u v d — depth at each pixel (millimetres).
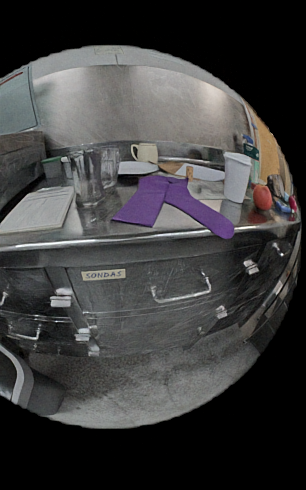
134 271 301
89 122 600
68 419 338
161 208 289
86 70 419
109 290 332
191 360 682
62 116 572
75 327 443
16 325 471
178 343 620
